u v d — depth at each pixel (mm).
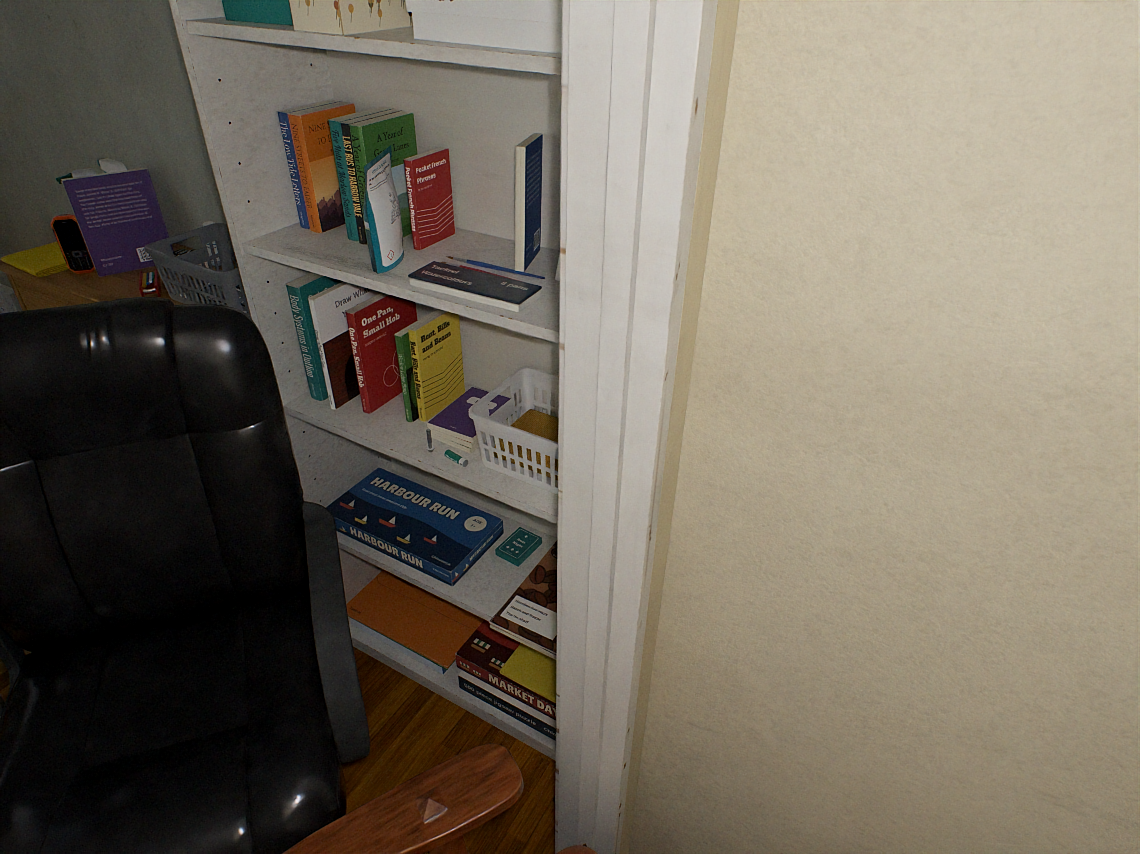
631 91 529
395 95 1260
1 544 1094
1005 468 645
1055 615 690
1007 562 689
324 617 1104
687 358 737
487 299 1056
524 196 1086
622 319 632
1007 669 747
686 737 1093
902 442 683
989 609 723
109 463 1147
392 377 1457
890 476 706
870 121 565
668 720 1095
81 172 1713
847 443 713
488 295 1051
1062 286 554
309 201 1273
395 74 1239
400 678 1806
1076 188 519
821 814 1019
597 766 1037
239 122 1185
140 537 1194
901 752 882
